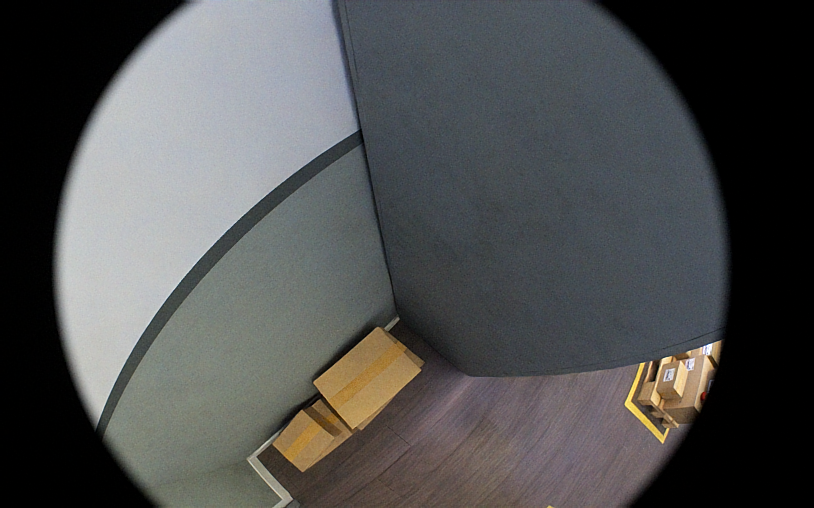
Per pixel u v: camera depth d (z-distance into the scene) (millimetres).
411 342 1233
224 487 585
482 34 98
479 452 942
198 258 223
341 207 382
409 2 101
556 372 365
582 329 234
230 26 93
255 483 765
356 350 812
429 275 491
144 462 234
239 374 428
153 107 94
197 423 379
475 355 689
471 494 830
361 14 129
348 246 474
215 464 605
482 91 137
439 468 924
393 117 225
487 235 265
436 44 125
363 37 153
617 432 812
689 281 84
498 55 105
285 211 296
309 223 347
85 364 104
